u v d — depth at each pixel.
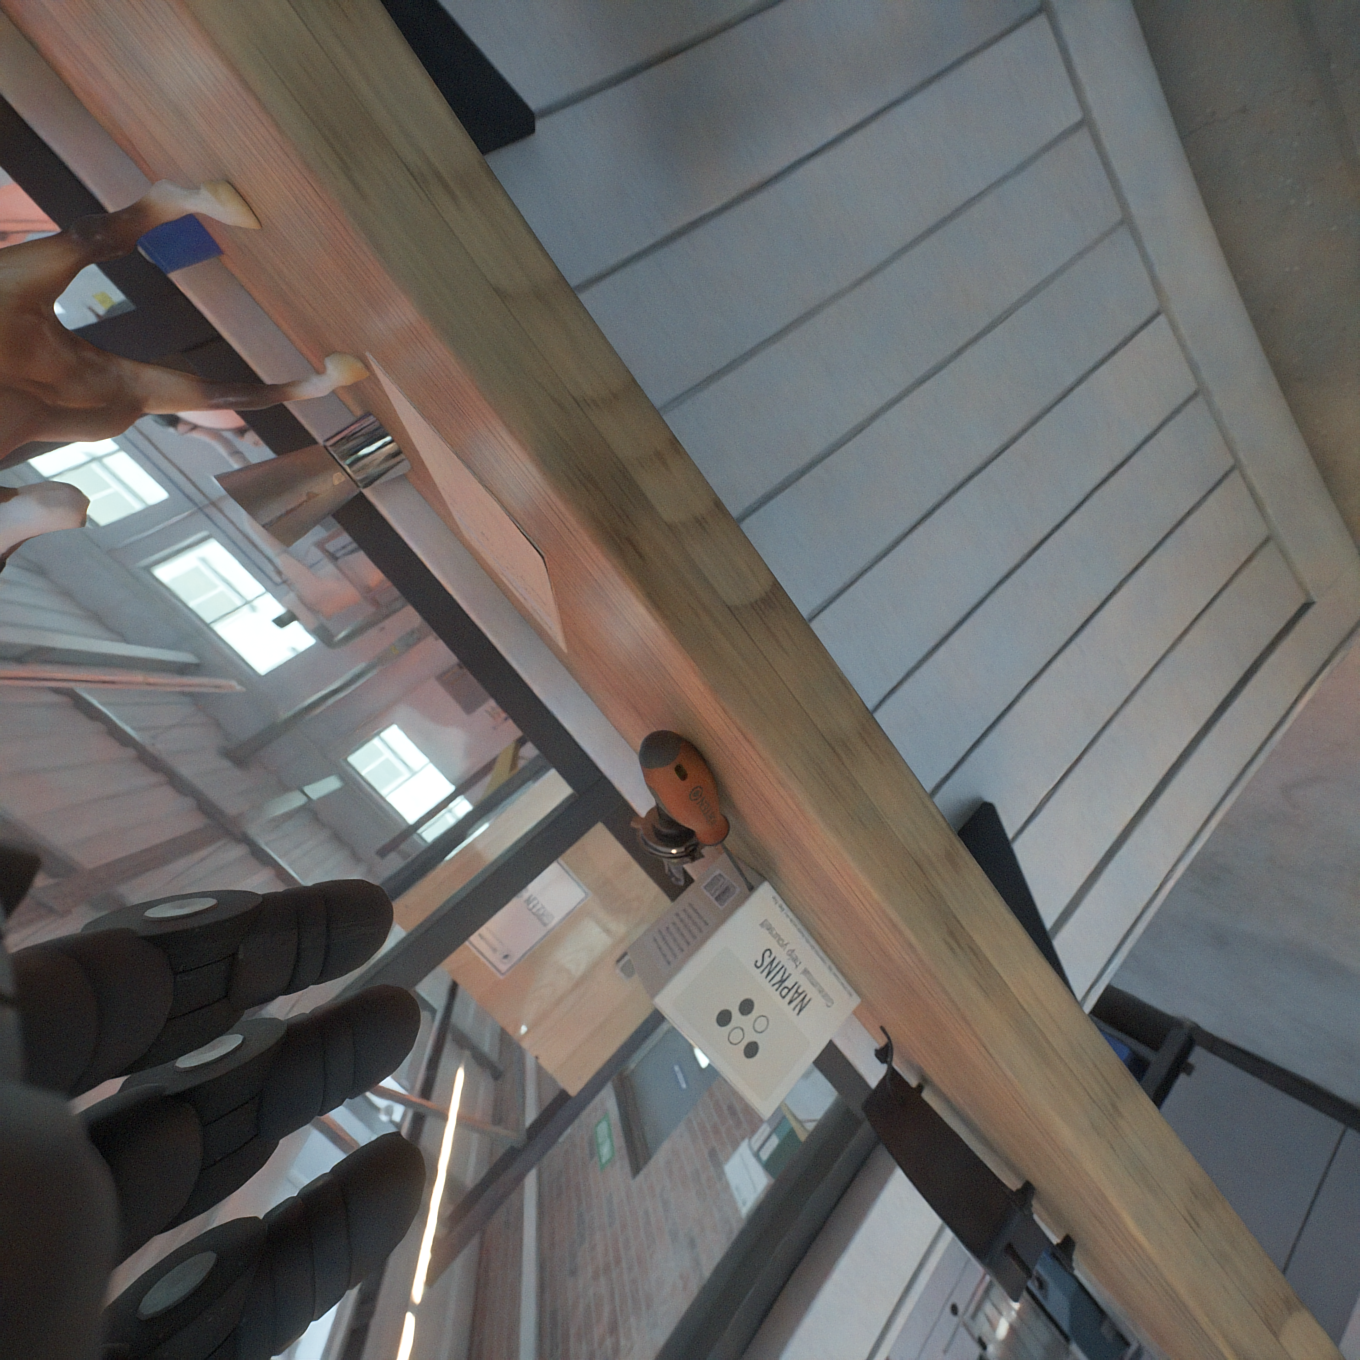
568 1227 3.604
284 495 0.288
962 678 0.574
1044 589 0.619
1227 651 0.725
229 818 4.120
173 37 0.135
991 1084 0.219
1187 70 0.668
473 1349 3.413
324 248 0.155
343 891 0.108
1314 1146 1.605
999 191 0.607
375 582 6.199
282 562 5.781
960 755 0.570
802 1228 0.519
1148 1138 0.204
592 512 0.141
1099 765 0.641
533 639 0.417
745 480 0.493
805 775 0.161
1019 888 0.458
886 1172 0.528
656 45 0.475
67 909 2.664
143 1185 0.085
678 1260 2.989
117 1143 0.085
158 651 5.501
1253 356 0.744
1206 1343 0.226
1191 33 0.653
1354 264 0.668
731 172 0.496
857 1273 0.505
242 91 0.123
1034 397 0.621
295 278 0.214
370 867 6.551
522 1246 3.733
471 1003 6.237
